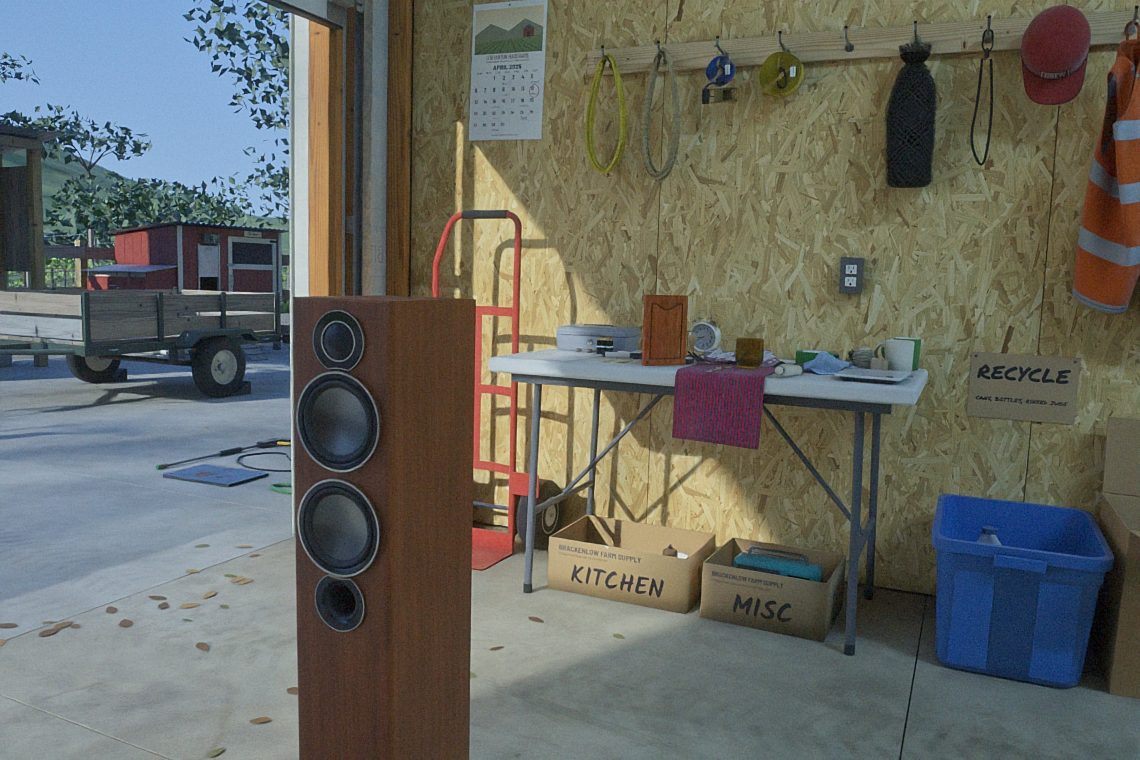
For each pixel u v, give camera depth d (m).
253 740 1.824
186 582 2.731
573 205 3.179
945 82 2.631
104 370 7.265
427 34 3.362
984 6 2.566
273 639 2.333
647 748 1.848
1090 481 2.573
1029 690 2.156
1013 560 2.124
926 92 2.579
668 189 3.025
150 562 2.902
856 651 2.371
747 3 2.852
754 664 2.275
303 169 3.053
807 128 2.813
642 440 3.157
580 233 3.178
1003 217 2.602
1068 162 2.517
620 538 2.995
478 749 1.824
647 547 2.957
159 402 6.318
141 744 1.788
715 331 2.875
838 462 2.876
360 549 1.325
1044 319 2.584
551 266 3.239
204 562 2.923
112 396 6.533
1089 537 2.358
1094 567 2.060
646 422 3.143
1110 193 2.410
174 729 1.854
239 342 6.952
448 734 1.511
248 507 3.619
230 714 1.928
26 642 2.247
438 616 1.450
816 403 2.298
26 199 8.189
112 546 3.052
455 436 1.460
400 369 1.293
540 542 3.126
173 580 2.744
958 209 2.652
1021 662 2.186
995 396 2.658
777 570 2.598
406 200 3.433
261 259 10.738
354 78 2.994
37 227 8.093
